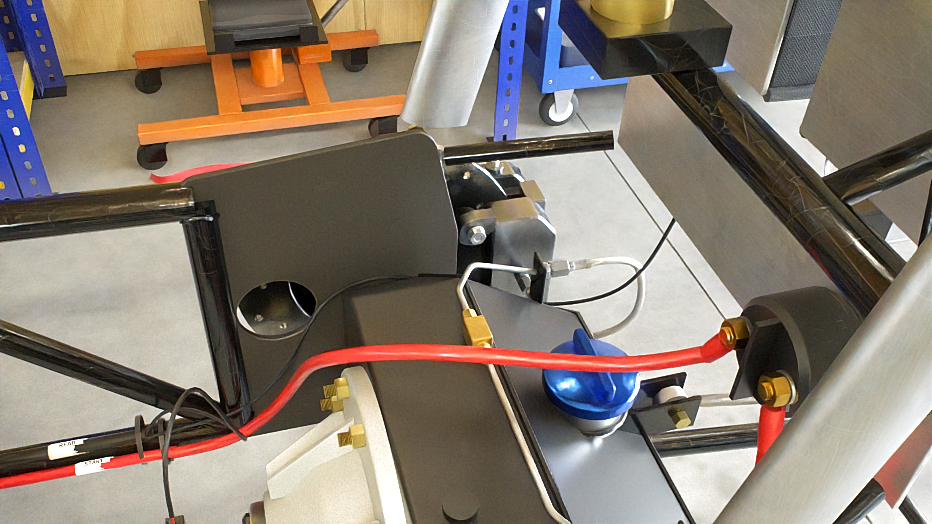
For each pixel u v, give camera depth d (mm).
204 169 1964
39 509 1322
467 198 874
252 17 1964
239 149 2056
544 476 553
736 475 1422
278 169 694
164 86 2255
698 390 1555
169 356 1563
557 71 2035
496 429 579
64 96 2197
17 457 815
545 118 2157
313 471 639
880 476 473
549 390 605
